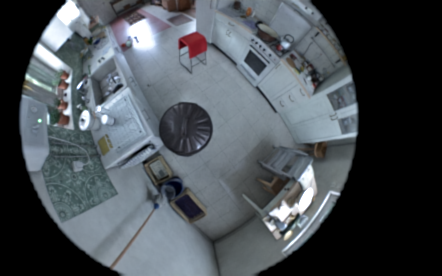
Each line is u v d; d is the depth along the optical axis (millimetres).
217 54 2032
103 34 1204
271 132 1618
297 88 976
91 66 1030
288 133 1590
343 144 608
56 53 500
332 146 864
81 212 282
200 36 1339
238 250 746
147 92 1874
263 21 1120
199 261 576
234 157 1563
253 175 1471
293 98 1117
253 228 1017
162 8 2781
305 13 436
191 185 1490
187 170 1548
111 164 746
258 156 1540
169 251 529
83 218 265
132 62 2083
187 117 963
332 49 399
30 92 253
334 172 548
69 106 652
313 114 950
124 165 822
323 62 639
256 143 1592
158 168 1487
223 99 1789
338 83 413
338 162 563
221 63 1970
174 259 461
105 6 2109
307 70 850
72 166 427
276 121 1658
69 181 343
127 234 429
